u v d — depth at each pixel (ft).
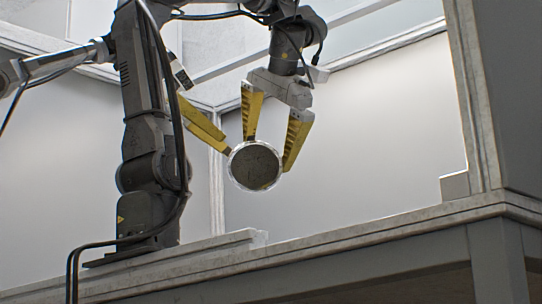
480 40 2.525
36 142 7.230
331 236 2.707
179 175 3.634
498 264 2.342
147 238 3.413
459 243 2.440
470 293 3.663
